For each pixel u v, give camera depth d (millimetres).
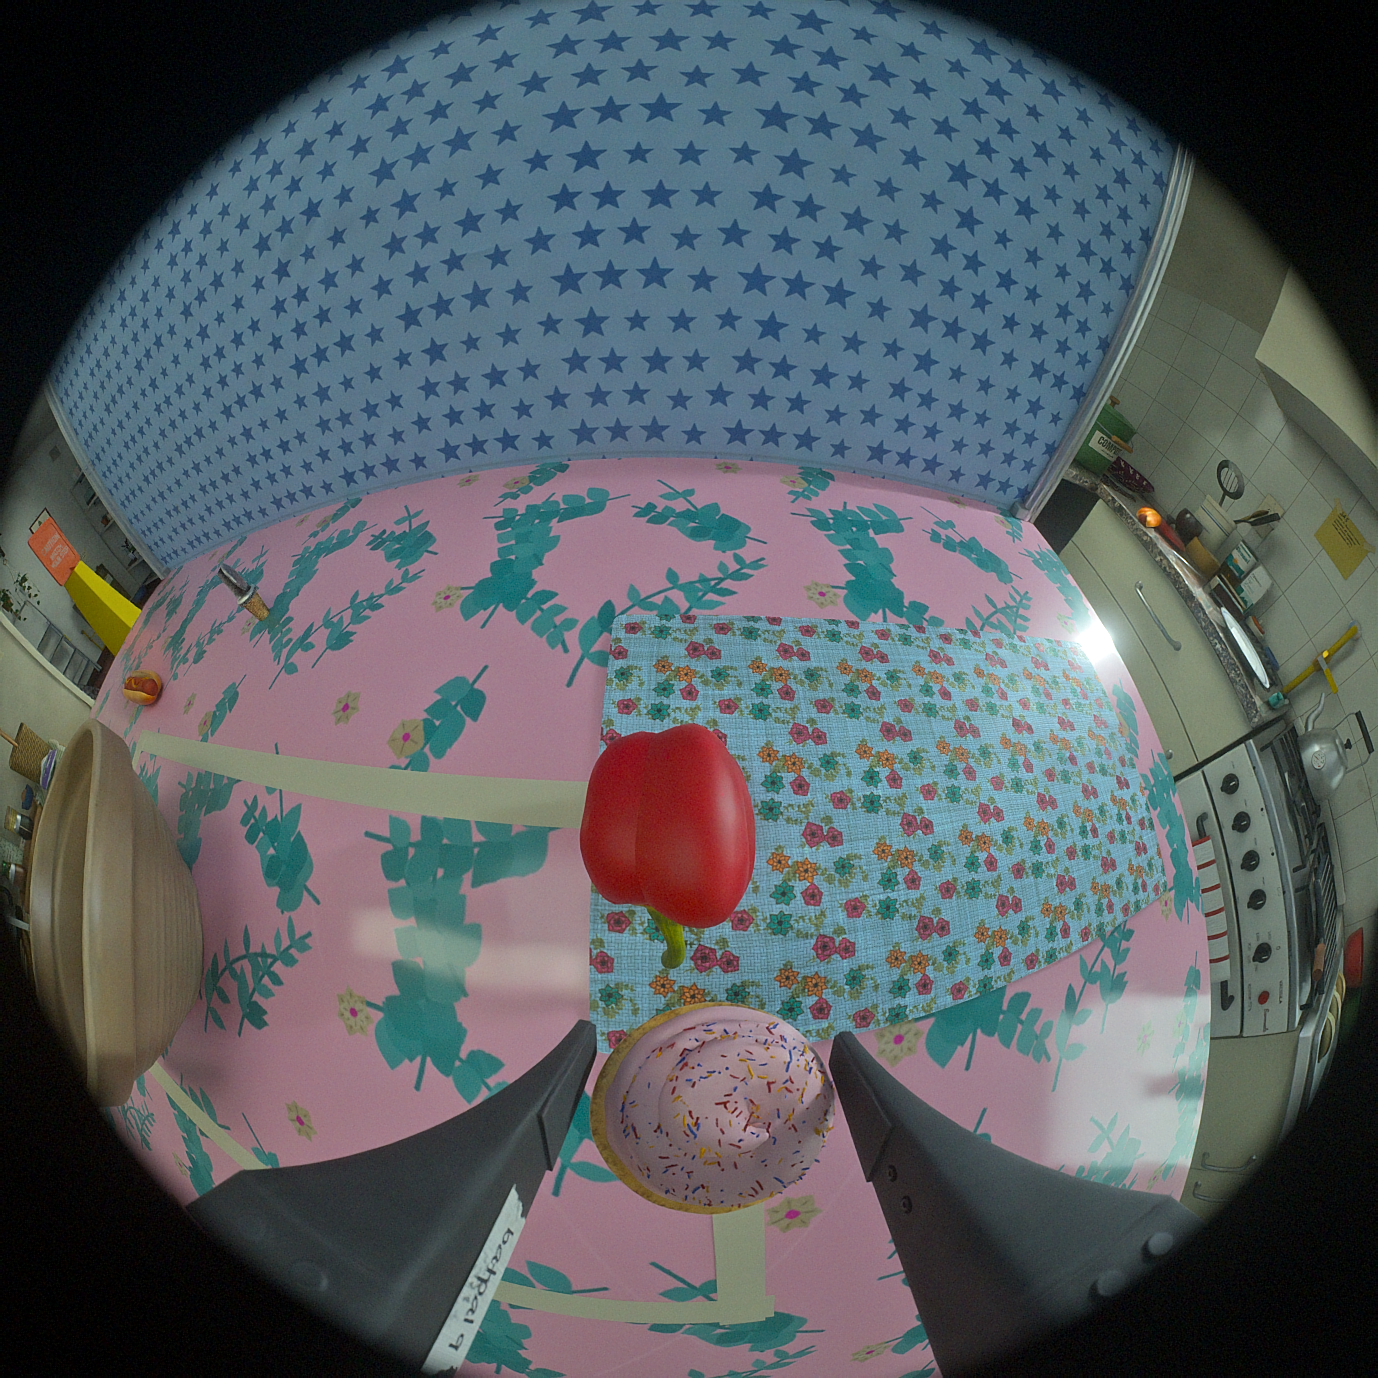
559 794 207
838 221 172
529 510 339
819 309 252
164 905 75
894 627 283
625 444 382
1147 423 596
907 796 215
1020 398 290
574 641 260
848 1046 68
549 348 277
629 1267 64
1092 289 143
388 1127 92
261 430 236
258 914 137
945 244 168
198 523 289
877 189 137
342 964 139
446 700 231
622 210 168
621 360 299
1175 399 447
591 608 276
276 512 344
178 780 163
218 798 167
